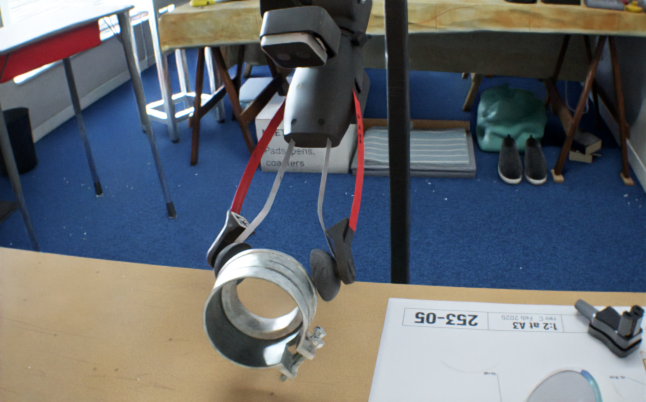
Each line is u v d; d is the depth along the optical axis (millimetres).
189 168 2676
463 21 2064
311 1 510
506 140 2525
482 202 2219
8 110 2824
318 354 488
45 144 3138
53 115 3362
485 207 2184
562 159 2322
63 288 590
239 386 458
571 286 1711
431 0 2114
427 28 2109
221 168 2651
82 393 451
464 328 503
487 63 2887
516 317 509
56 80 3360
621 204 2126
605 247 1879
